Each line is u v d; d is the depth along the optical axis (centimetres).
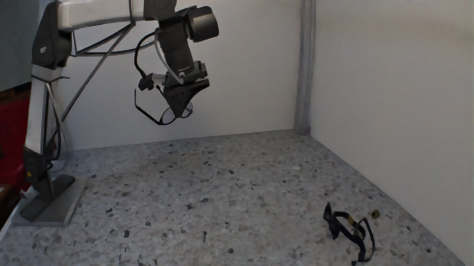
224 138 81.7
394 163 47.1
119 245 34.1
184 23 37.1
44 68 28.4
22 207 33.9
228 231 40.5
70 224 35.9
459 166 28.7
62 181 45.7
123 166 60.4
